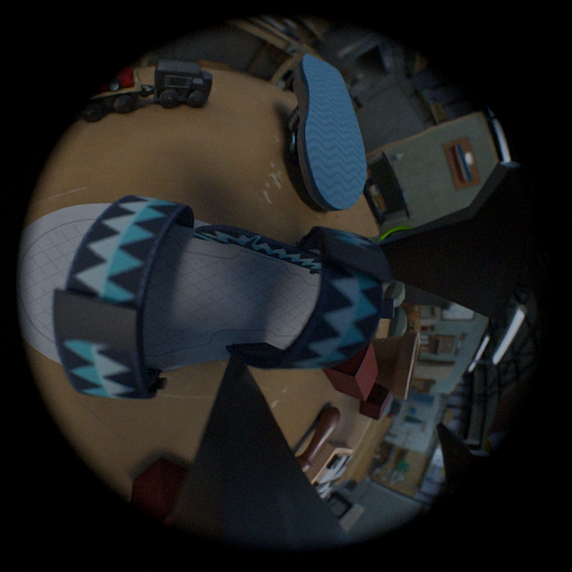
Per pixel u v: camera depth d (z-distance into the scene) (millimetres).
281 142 156
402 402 4302
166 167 76
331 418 145
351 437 236
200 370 87
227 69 506
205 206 98
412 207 1412
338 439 198
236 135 114
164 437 58
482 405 1529
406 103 1404
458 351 1838
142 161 62
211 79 56
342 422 204
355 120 118
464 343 1674
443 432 74
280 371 130
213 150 99
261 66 710
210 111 92
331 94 94
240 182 117
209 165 98
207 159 97
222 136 104
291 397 135
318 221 184
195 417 77
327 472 128
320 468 133
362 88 1047
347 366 138
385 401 224
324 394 170
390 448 3012
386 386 169
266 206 134
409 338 166
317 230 61
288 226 150
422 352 2620
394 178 1073
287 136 165
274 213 139
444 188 983
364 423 282
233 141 112
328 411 157
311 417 153
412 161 1060
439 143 710
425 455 1964
